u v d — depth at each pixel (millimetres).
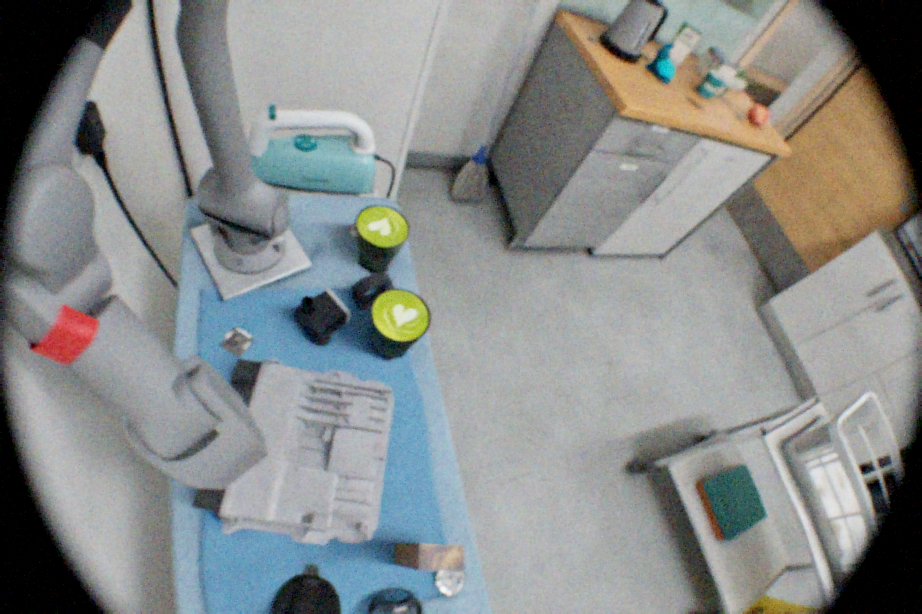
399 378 621
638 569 1478
